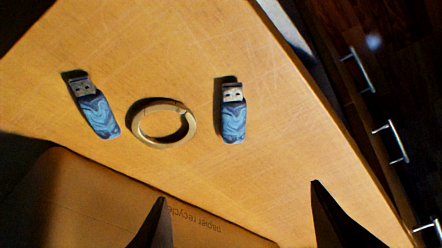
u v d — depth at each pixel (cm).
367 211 37.5
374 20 106.8
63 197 24.0
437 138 159.0
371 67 123.5
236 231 37.0
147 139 25.5
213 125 25.5
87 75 20.5
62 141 25.5
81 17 17.5
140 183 30.1
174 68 21.0
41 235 21.9
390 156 169.5
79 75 20.7
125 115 23.9
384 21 107.1
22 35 18.0
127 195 28.4
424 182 190.5
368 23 107.8
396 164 175.2
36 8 18.8
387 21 107.1
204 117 24.7
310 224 39.1
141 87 22.0
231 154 28.4
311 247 44.1
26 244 21.7
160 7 17.5
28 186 26.0
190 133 25.3
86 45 19.0
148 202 29.8
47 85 21.1
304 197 34.4
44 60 19.5
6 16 25.5
